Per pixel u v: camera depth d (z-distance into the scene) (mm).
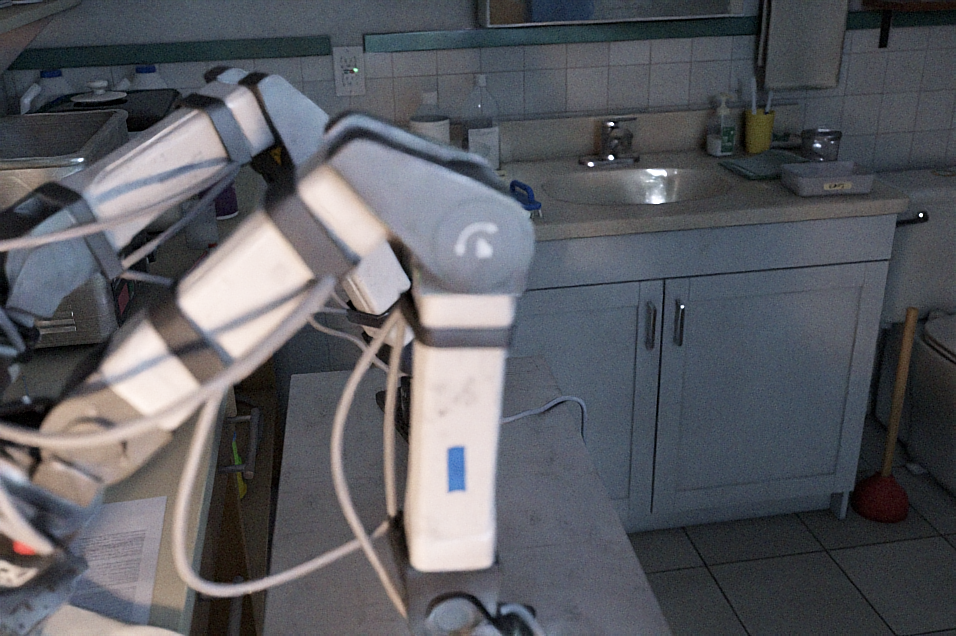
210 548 1065
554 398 1156
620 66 2376
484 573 630
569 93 2382
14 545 579
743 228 2027
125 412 546
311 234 523
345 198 518
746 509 2414
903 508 2391
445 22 2267
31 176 1198
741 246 2043
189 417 1128
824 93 2492
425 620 639
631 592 826
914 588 2164
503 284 540
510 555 877
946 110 2568
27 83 2170
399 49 2264
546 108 2387
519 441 1065
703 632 2051
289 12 2202
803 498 2430
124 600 826
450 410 591
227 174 774
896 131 2568
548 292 2012
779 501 2422
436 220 519
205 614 993
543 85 2364
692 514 2392
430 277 544
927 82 2527
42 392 1198
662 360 2122
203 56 2199
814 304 2138
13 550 583
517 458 1032
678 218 1950
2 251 693
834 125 2532
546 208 2017
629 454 2214
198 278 539
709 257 2041
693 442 2231
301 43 2223
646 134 2433
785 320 2142
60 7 1922
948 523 2385
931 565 2237
